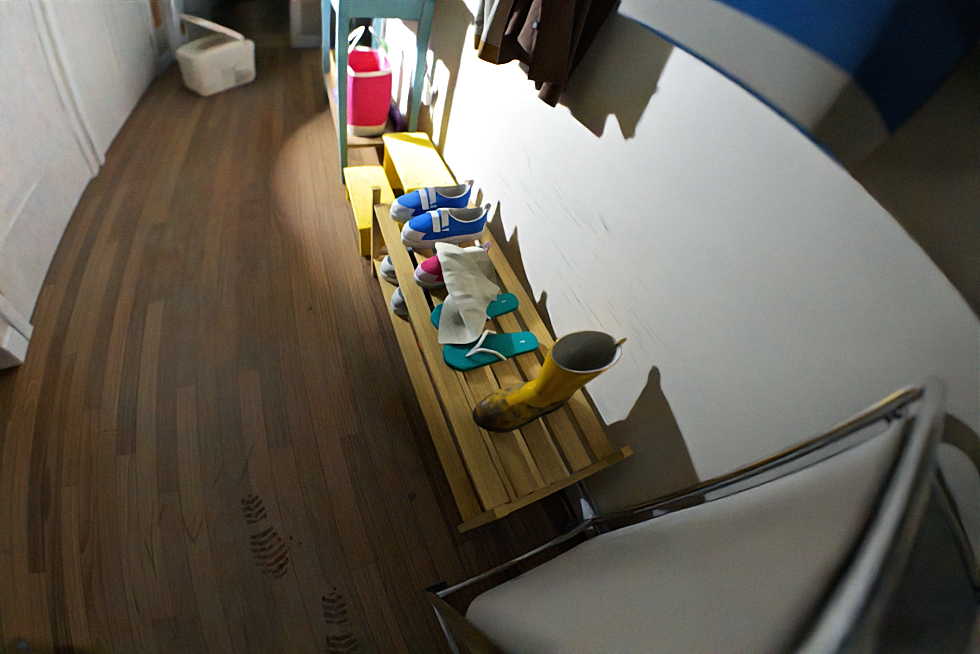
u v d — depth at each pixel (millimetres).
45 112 714
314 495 716
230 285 969
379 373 932
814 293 316
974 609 116
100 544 493
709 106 375
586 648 186
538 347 747
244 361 851
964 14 83
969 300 176
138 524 552
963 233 173
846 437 295
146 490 599
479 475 565
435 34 1044
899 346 240
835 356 303
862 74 142
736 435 431
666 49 400
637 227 532
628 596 243
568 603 290
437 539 726
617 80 489
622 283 586
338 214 1248
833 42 146
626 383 619
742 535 236
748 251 380
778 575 151
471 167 1005
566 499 844
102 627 396
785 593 131
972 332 175
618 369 632
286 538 646
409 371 865
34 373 622
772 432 381
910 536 86
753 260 376
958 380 189
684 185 440
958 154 161
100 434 623
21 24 476
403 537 712
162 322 839
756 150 340
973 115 139
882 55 128
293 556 628
